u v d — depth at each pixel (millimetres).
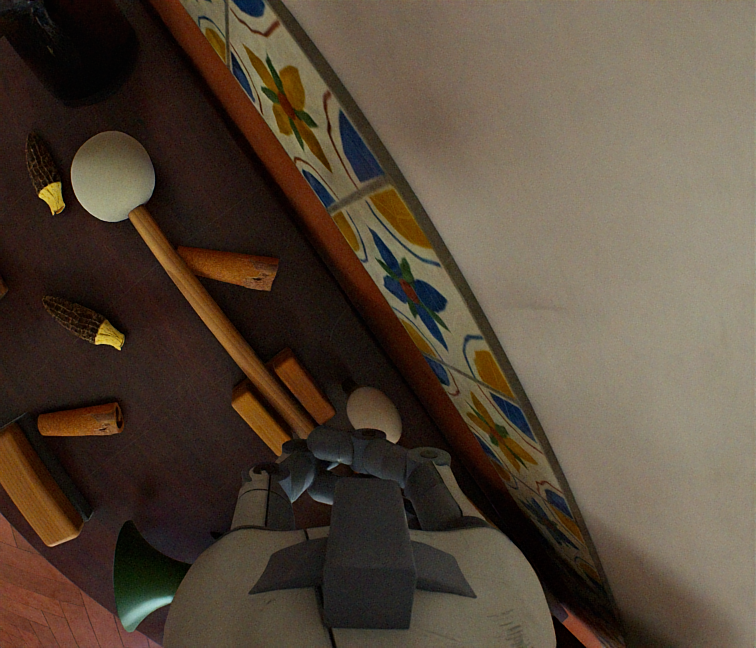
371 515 67
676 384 68
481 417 215
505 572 73
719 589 79
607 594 212
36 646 940
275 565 69
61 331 260
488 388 172
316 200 231
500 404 171
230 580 68
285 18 100
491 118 71
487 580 69
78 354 267
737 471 59
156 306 283
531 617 64
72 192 247
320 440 172
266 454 327
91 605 1028
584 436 123
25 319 248
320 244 313
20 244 238
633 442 96
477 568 72
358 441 166
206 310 265
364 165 129
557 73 50
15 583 911
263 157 278
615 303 73
